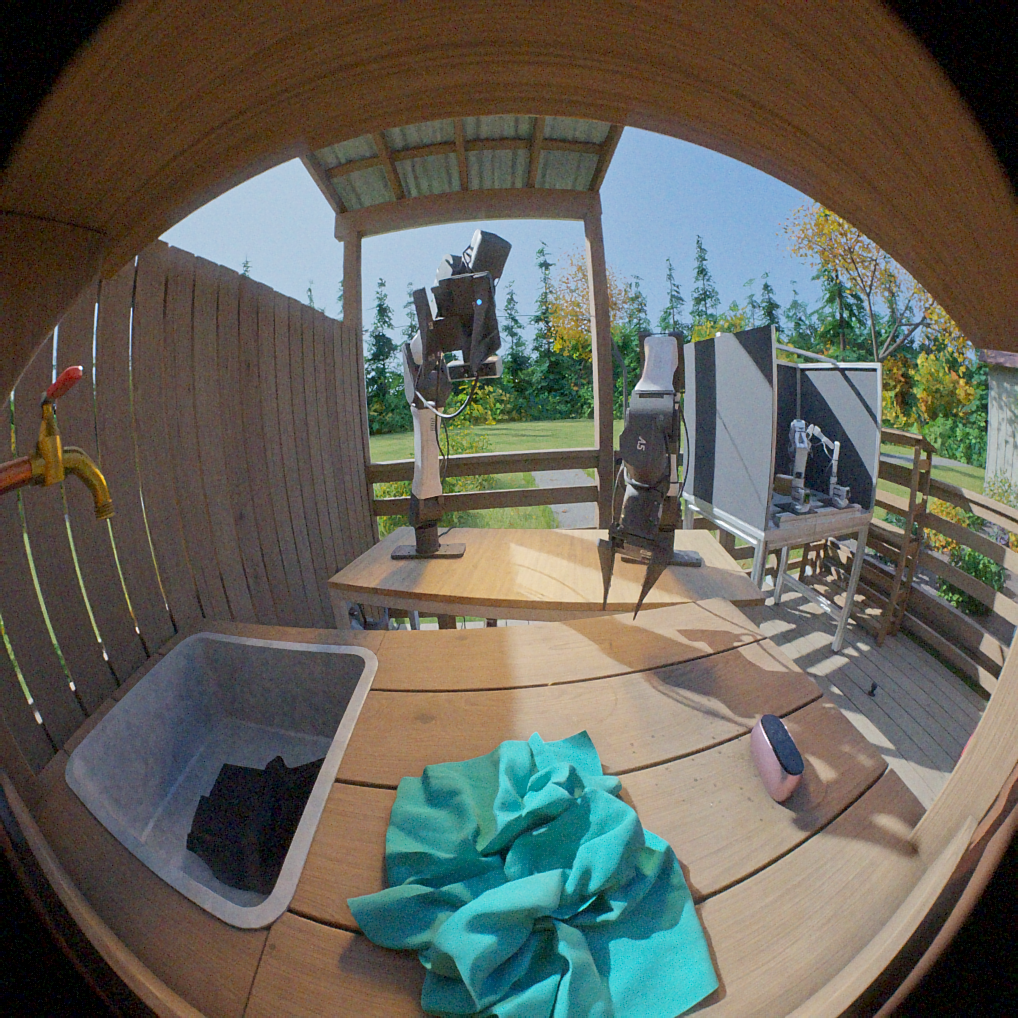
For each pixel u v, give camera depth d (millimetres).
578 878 173
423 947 135
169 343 508
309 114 51
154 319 446
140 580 443
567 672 440
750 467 1173
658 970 109
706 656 428
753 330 1038
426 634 540
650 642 476
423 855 201
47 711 146
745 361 1122
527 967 122
